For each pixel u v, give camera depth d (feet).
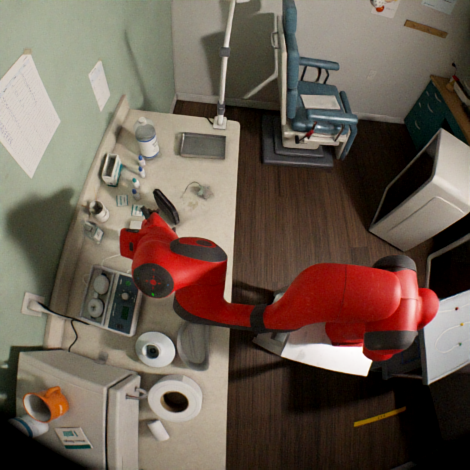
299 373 3.585
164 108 7.203
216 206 3.346
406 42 6.903
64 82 2.359
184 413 1.271
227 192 3.516
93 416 0.775
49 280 1.878
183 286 1.237
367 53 7.262
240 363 3.700
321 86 7.320
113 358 1.734
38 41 1.829
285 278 5.201
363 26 6.658
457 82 7.184
